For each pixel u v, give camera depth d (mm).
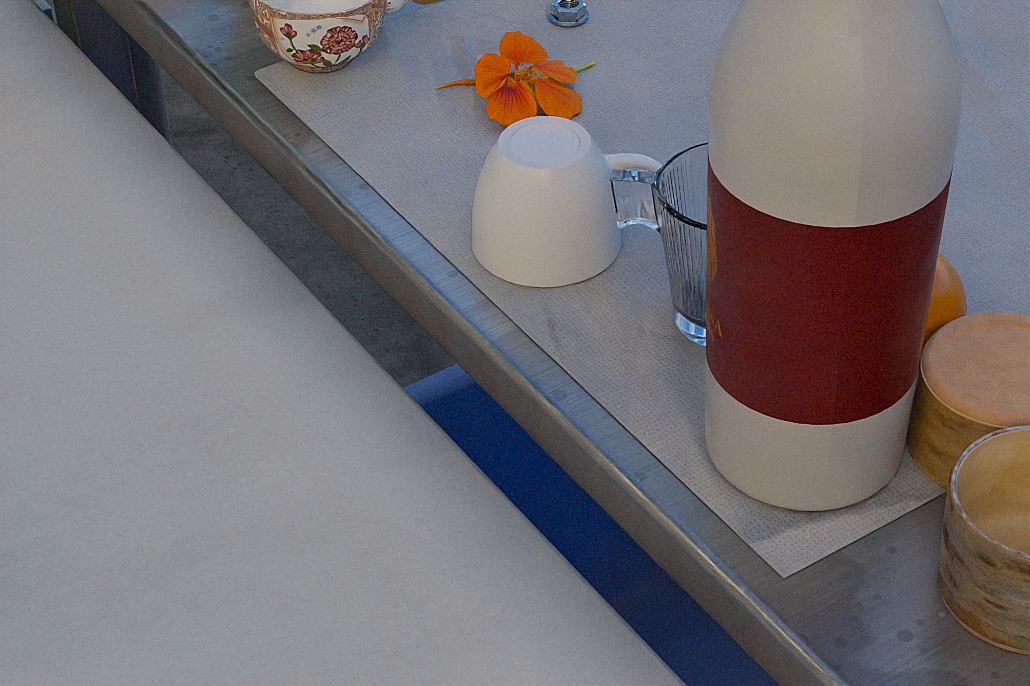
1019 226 909
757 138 682
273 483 854
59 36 1101
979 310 868
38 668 783
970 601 730
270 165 990
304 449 865
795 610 749
